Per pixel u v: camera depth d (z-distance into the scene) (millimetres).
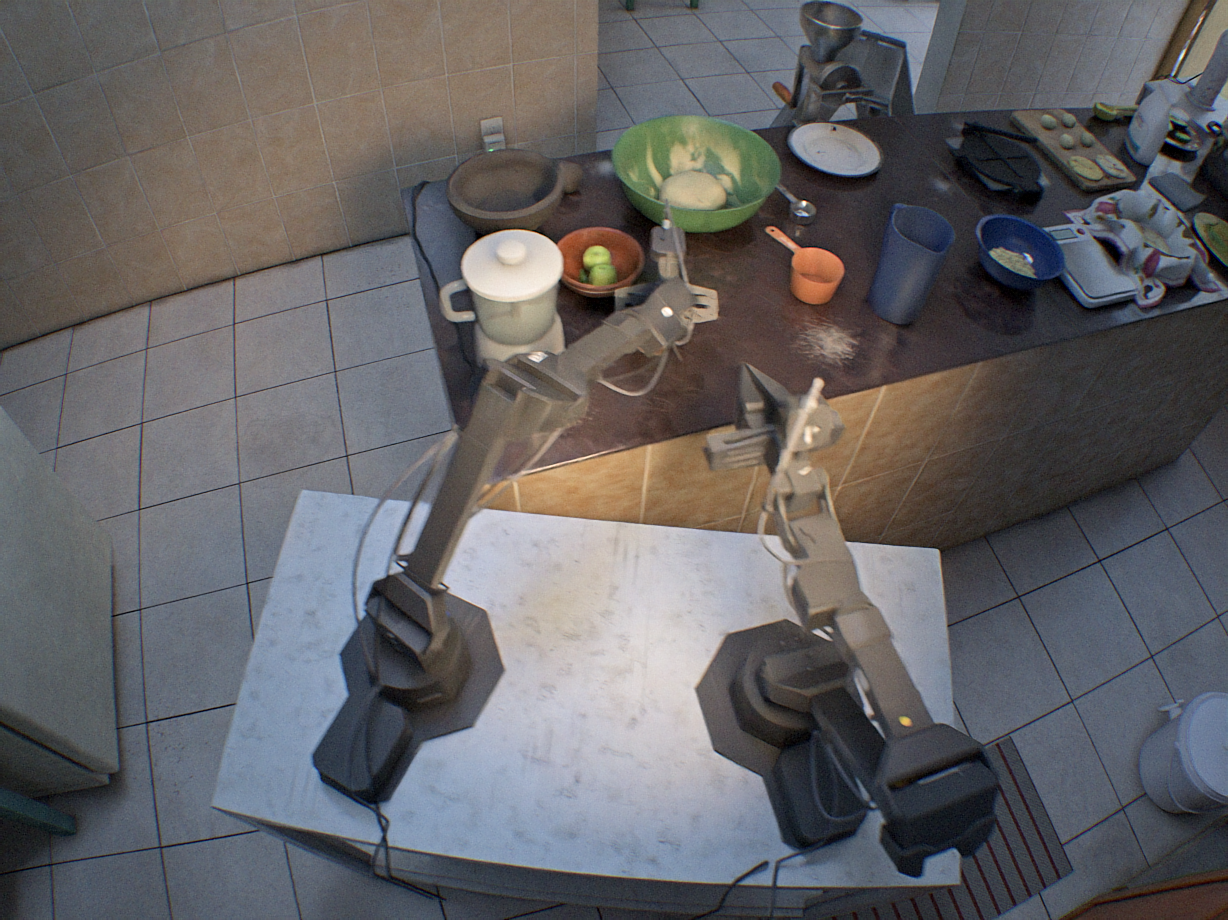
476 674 1011
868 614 731
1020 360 1349
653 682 1021
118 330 2447
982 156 1579
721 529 1497
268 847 1590
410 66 2199
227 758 935
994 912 1526
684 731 985
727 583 1102
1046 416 1586
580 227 1443
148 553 1989
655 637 1056
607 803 931
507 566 1108
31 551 1431
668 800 935
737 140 1475
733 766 960
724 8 3780
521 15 2176
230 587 1949
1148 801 1654
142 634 1857
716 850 900
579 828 913
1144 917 1104
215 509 2075
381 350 2402
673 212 1334
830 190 1534
